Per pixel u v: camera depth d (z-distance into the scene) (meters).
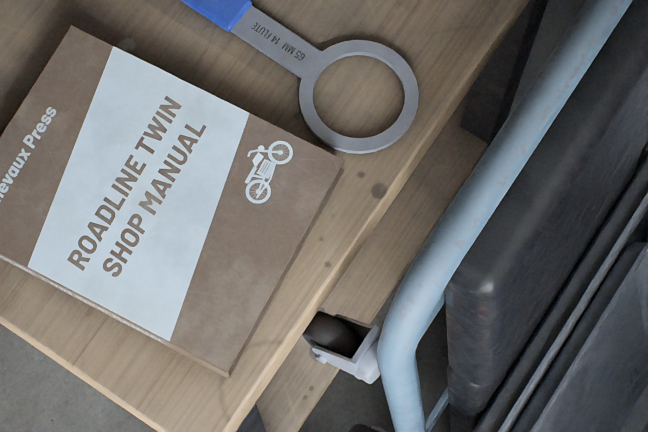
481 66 0.923
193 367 0.838
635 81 0.845
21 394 1.738
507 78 1.433
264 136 0.861
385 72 0.898
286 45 0.899
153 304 0.828
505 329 0.914
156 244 0.840
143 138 0.861
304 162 0.856
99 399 1.735
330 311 1.565
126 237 0.841
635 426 1.713
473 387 1.054
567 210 0.873
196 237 0.841
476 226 0.777
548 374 1.328
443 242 0.769
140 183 0.852
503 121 1.619
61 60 0.878
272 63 0.901
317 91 0.894
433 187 1.611
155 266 0.836
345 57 0.902
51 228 0.843
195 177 0.853
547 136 0.827
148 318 0.825
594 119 0.829
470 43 0.905
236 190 0.850
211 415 0.829
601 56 0.843
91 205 0.848
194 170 0.855
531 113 0.793
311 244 0.862
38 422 1.727
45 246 0.840
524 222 0.809
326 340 0.878
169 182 0.852
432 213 1.601
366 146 0.877
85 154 0.858
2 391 1.739
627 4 0.824
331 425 1.724
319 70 0.894
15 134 0.863
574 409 1.474
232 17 0.901
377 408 1.730
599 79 0.837
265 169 0.855
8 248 0.839
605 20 0.813
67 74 0.875
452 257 0.770
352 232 0.865
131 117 0.866
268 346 0.842
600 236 1.186
